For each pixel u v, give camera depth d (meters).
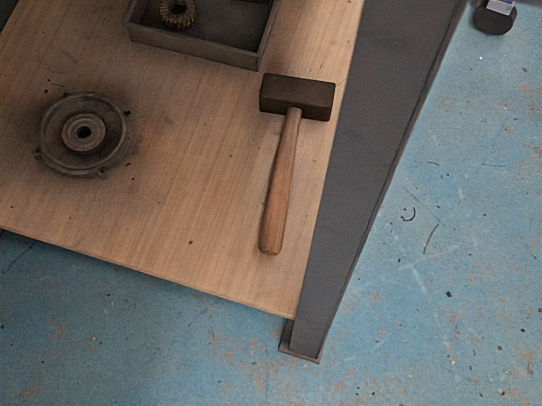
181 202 0.978
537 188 1.188
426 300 1.115
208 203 0.977
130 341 1.093
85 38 1.085
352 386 1.065
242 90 1.048
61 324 1.104
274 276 0.936
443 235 1.157
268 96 0.994
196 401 1.057
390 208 1.176
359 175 0.494
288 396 1.059
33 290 1.126
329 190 0.531
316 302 0.805
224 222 0.966
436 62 0.359
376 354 1.083
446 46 0.346
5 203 0.979
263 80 1.004
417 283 1.126
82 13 1.103
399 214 1.172
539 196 1.183
